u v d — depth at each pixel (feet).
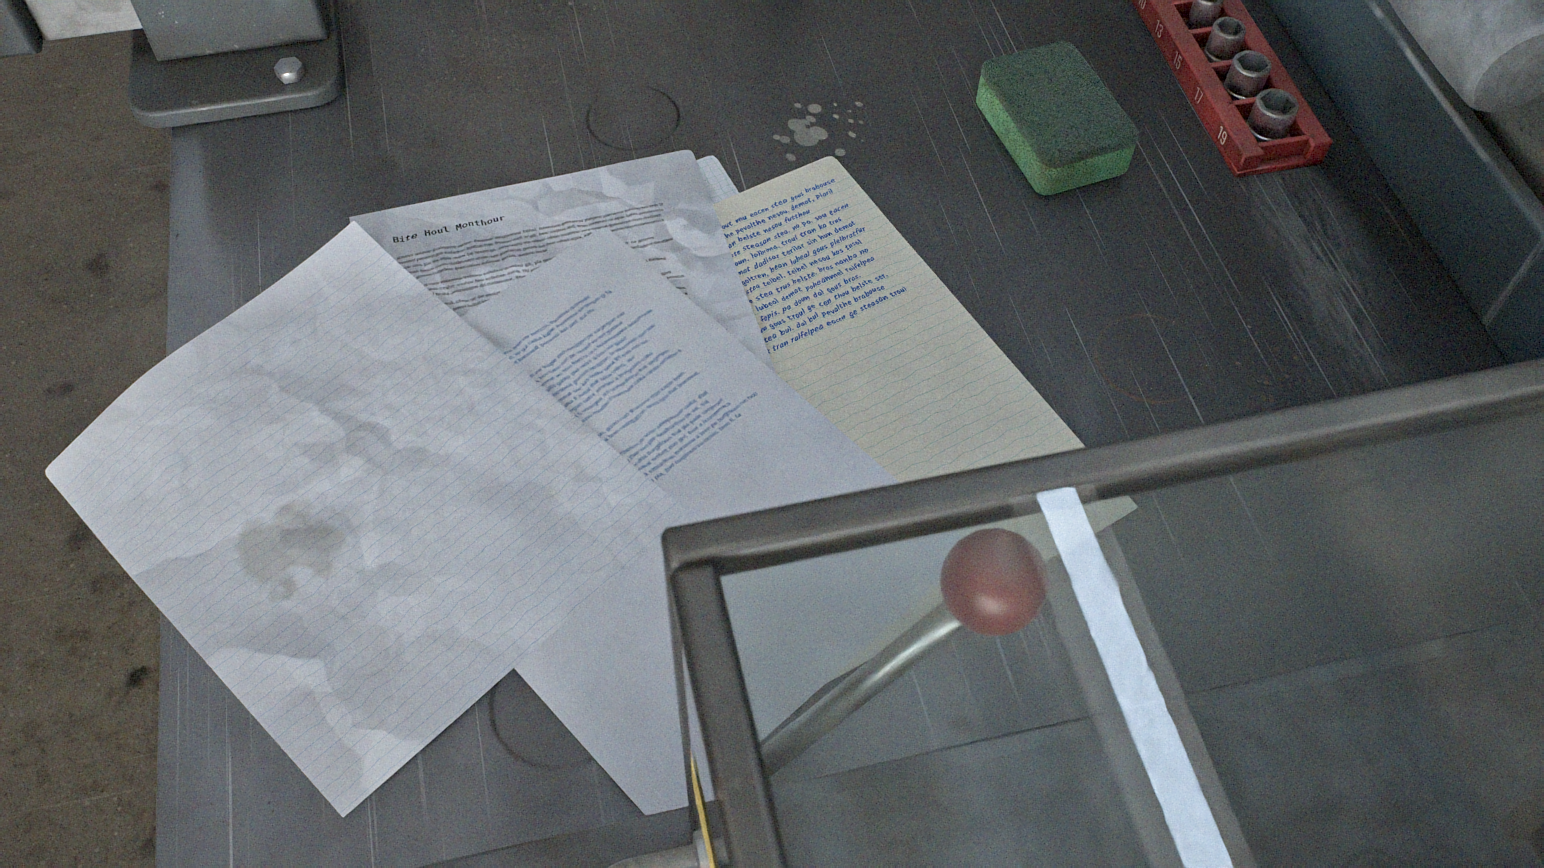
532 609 2.162
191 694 2.080
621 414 2.382
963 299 2.561
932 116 2.840
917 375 2.449
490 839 1.965
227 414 2.368
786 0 3.041
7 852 4.841
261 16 2.771
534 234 2.620
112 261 6.405
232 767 2.017
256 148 2.742
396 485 2.289
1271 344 2.516
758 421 2.377
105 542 2.248
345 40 2.932
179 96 2.755
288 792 1.998
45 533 5.574
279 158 2.728
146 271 6.375
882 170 2.748
